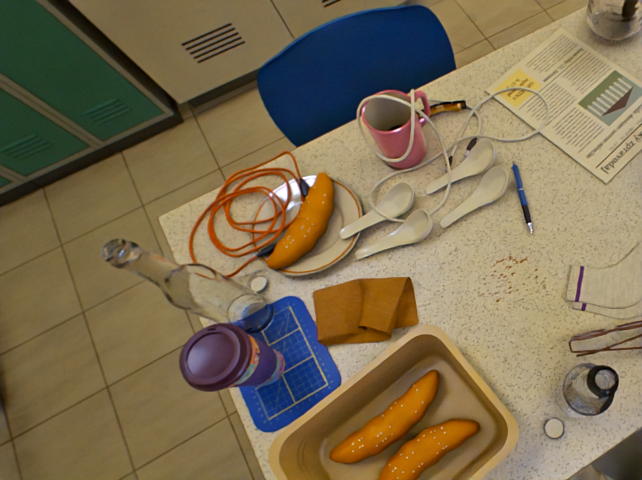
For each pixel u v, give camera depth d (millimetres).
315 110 849
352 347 622
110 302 1438
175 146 1634
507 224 682
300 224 639
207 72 1545
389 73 870
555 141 725
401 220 673
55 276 1470
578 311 635
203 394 1339
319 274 658
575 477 1252
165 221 690
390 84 889
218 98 1704
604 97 753
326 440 578
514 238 674
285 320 633
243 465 1272
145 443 1295
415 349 581
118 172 1600
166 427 1309
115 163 1613
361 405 589
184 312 1424
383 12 773
